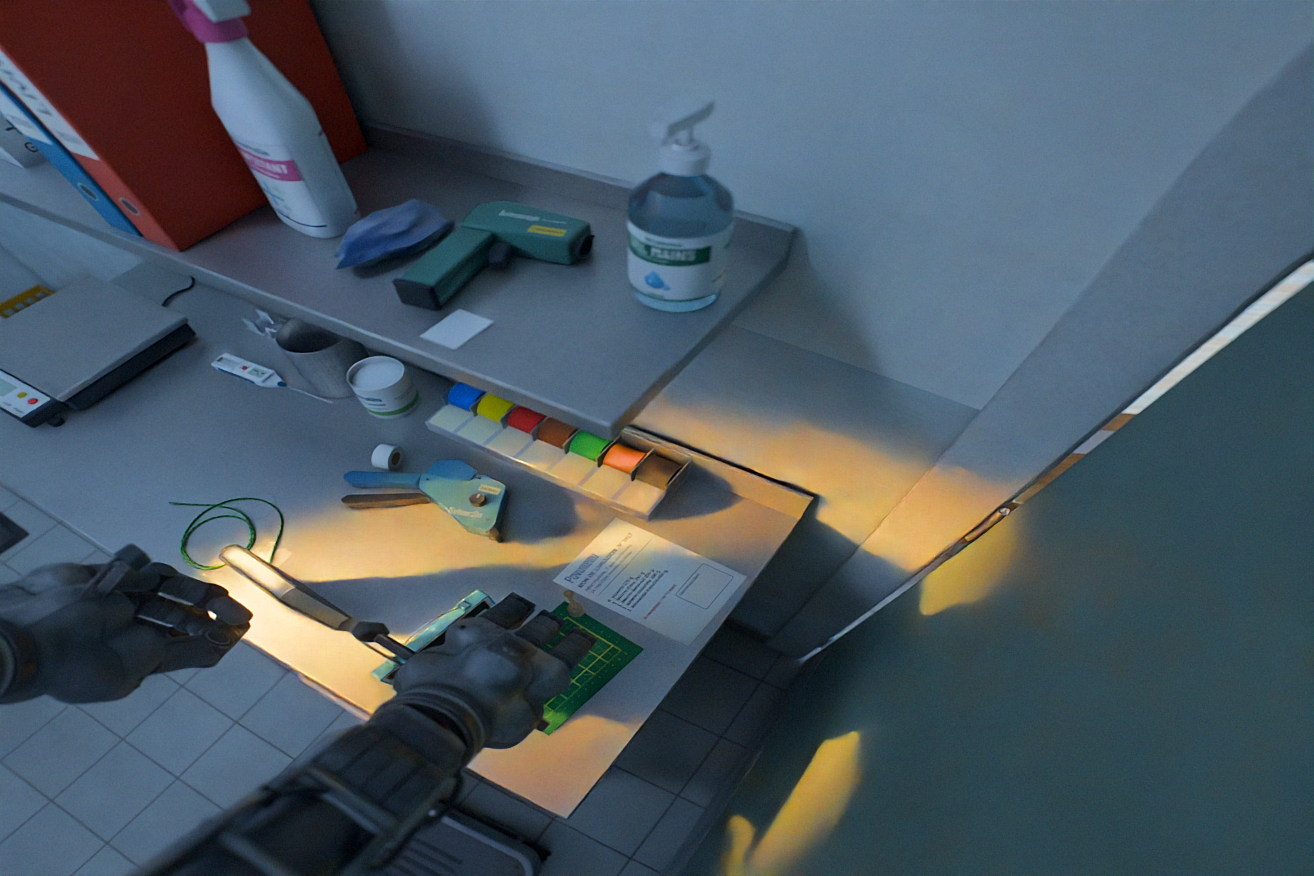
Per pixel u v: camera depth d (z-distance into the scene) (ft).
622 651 2.935
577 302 1.812
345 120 2.167
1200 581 1.052
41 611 1.543
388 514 3.352
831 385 2.429
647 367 1.669
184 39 1.636
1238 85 1.110
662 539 3.280
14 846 4.732
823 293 2.055
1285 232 1.236
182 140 1.775
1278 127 1.106
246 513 3.343
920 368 2.137
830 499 3.150
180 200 1.871
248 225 2.052
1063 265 1.574
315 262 1.928
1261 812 0.687
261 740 5.236
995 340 1.887
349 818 1.121
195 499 3.389
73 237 5.142
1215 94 1.134
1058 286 1.632
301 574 3.144
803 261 1.978
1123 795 0.893
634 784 5.099
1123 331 1.608
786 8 1.342
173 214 1.879
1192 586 1.065
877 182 1.624
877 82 1.397
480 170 2.196
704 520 3.349
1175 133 1.212
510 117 1.979
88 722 5.278
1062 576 1.640
